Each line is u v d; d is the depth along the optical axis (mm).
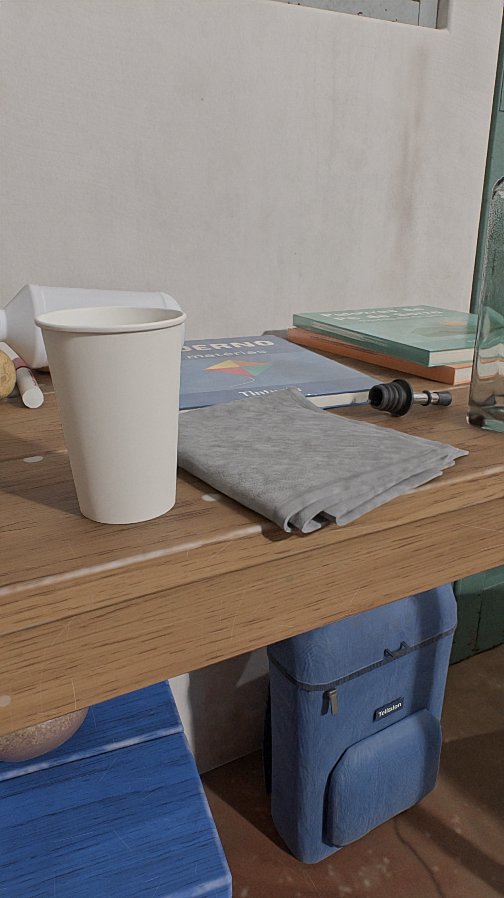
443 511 363
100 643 301
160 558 282
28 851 434
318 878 873
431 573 402
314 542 323
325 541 327
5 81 620
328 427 401
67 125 657
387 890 857
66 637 292
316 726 798
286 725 832
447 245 943
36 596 259
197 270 771
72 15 630
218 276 786
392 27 795
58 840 442
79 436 291
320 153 801
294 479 319
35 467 380
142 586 282
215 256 776
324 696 781
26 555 278
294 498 303
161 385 289
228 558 300
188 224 748
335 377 543
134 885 411
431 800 989
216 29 697
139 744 523
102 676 308
